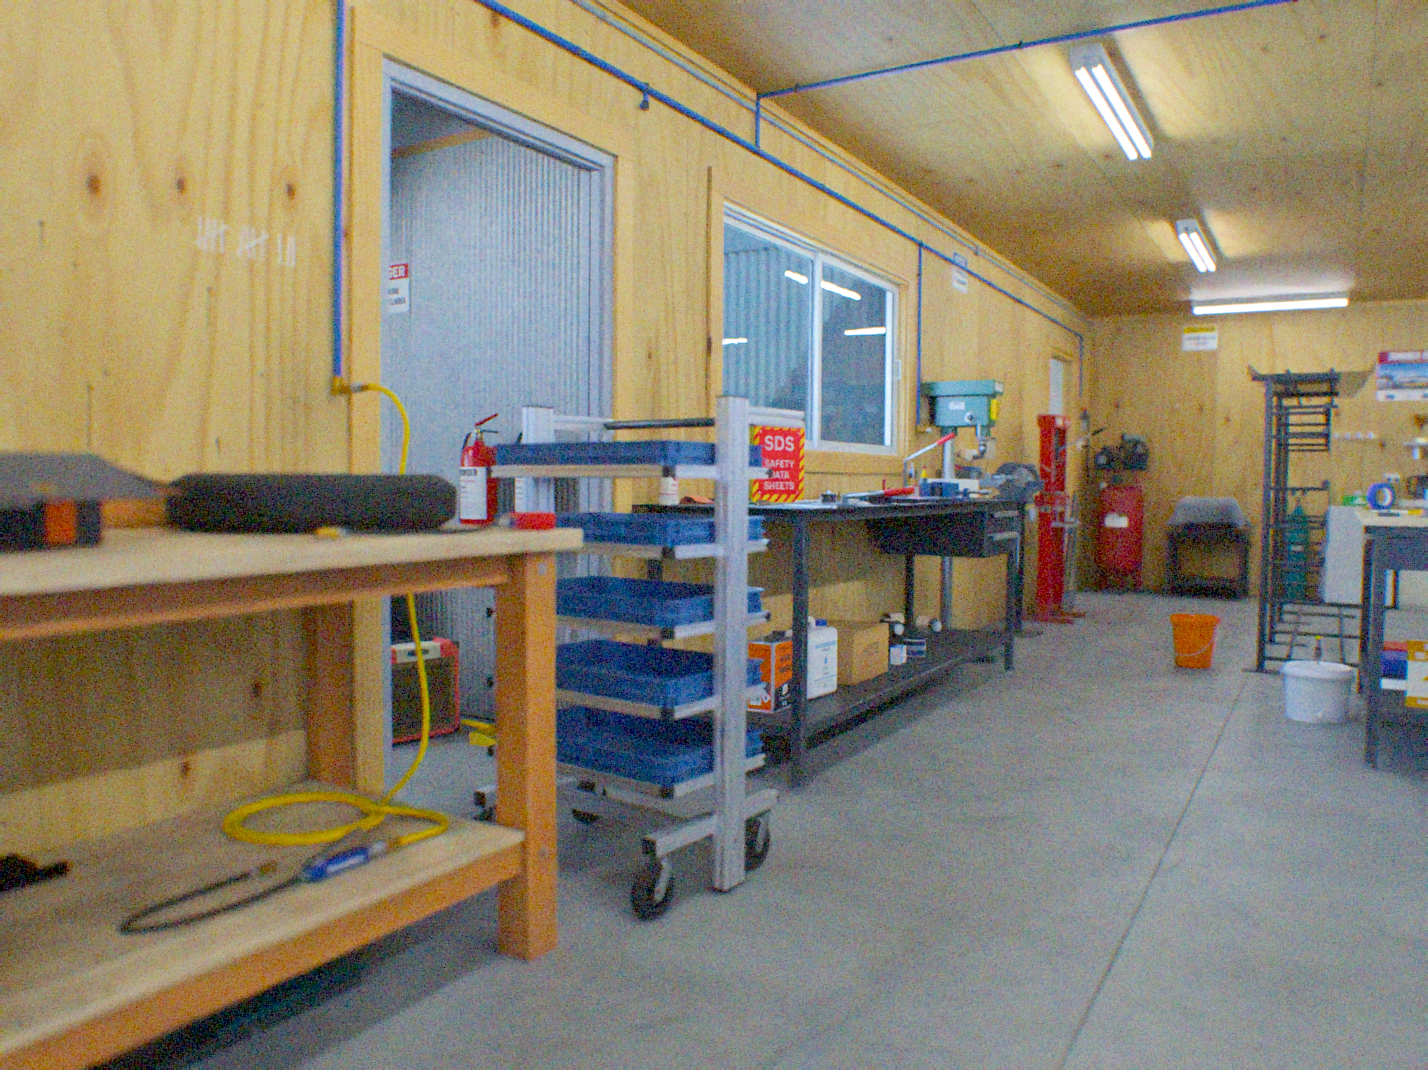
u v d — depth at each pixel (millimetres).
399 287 4527
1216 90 4126
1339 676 4304
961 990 2049
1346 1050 1792
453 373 4384
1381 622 3592
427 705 2520
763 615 2686
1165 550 9737
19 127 1895
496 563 2104
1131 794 3360
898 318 5826
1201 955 2188
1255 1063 1761
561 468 2566
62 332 1984
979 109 4426
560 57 3230
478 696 4377
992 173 5357
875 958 2193
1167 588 9248
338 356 2523
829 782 3503
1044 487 7504
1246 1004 1971
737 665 2532
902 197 5695
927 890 2566
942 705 4725
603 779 2527
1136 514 9494
